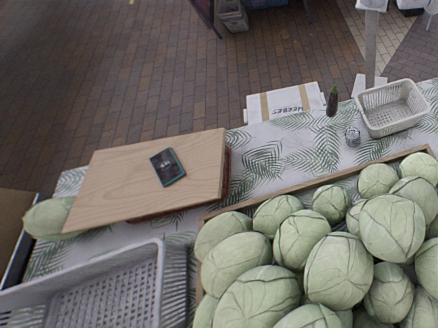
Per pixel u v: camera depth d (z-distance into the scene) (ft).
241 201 2.292
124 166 2.082
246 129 2.733
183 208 2.212
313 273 1.211
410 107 2.996
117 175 2.036
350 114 2.903
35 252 2.001
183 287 1.850
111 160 2.107
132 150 2.167
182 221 2.175
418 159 2.154
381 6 4.315
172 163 2.076
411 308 1.533
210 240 1.725
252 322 1.072
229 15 8.158
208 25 7.568
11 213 2.109
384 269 1.582
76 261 1.978
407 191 1.699
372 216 1.305
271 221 1.806
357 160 2.573
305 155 2.582
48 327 1.740
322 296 1.162
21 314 1.783
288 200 1.956
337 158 2.577
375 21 4.666
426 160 2.148
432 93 3.140
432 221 1.900
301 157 2.568
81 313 1.799
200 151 2.186
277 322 1.127
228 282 1.372
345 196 2.025
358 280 1.237
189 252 2.044
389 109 2.958
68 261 1.976
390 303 1.436
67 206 1.882
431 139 2.753
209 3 8.273
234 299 1.117
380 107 2.962
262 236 1.689
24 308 1.674
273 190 2.362
